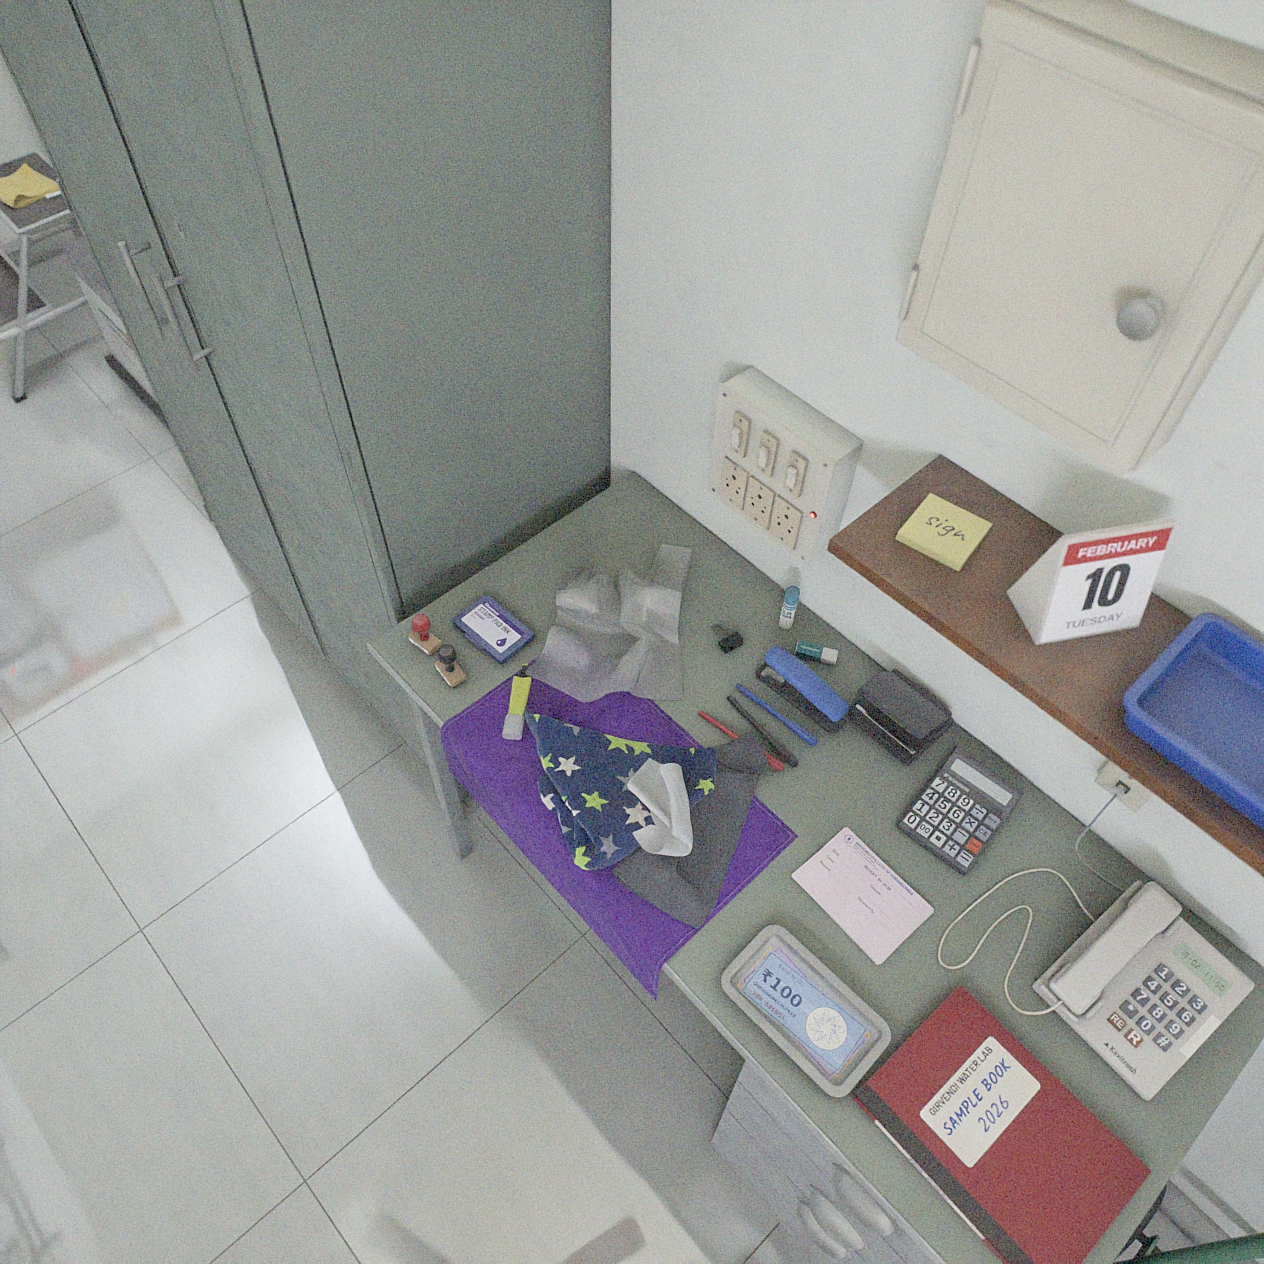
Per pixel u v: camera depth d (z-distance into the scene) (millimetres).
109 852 2130
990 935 1276
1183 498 993
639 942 1267
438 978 1987
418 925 2048
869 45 978
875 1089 1153
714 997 1226
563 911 2068
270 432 1584
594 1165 1799
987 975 1247
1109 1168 1106
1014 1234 1068
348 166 1090
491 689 1480
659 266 1403
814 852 1337
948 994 1232
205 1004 1951
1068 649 1033
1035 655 1028
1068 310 880
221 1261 1701
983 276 925
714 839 1337
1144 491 1022
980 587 1079
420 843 2151
